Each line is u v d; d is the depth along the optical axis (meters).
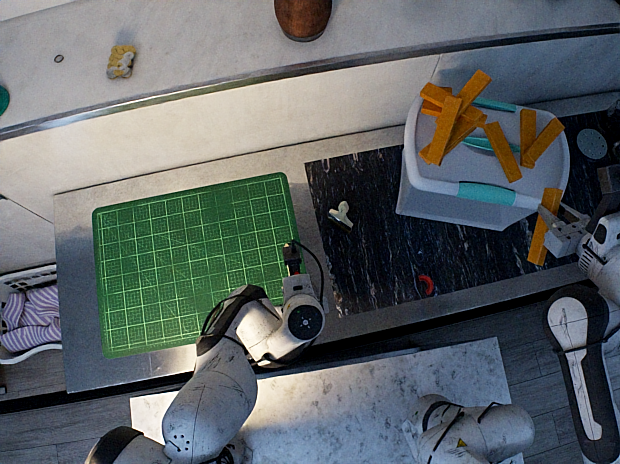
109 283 1.224
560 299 0.628
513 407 0.879
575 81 1.304
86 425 2.033
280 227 1.269
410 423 1.167
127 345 1.178
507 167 0.980
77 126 1.012
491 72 1.171
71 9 1.043
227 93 1.030
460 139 0.995
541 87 1.305
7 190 1.214
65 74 0.988
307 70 0.998
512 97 1.336
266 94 1.069
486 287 1.224
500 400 1.214
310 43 1.006
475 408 0.946
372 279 1.230
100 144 1.111
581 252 0.718
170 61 0.994
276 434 1.193
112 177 1.296
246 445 1.185
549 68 1.202
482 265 1.240
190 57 0.997
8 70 0.995
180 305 1.208
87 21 1.031
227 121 1.148
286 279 1.012
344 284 1.226
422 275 1.210
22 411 2.045
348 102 1.184
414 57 1.029
